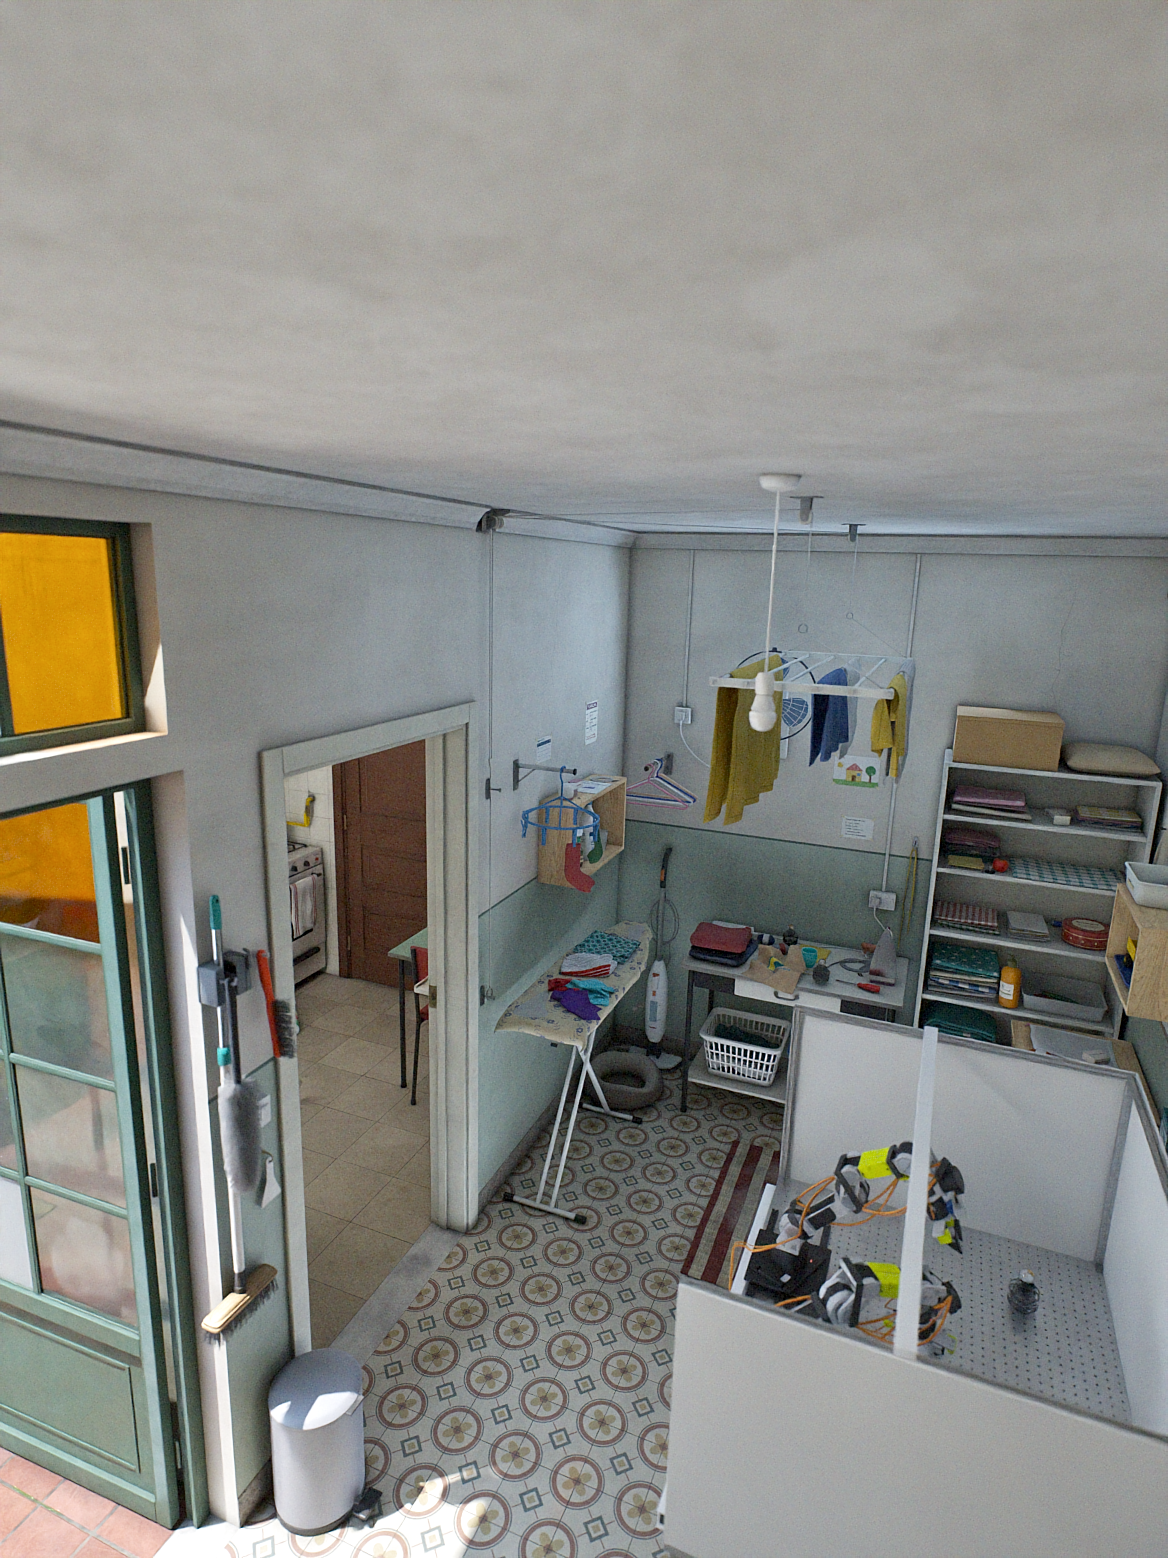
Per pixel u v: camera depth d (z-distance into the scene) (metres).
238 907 2.160
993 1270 2.458
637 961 3.985
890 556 4.005
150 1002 2.073
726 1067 4.339
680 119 0.432
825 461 1.635
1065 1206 2.500
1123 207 0.516
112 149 0.482
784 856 4.454
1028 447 1.403
